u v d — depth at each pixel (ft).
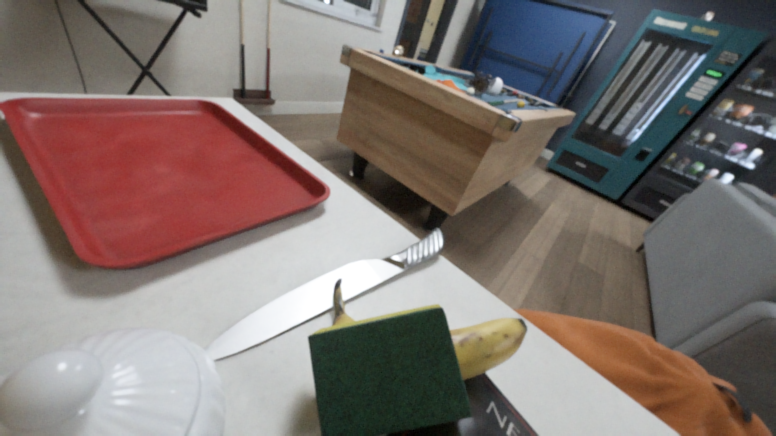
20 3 4.462
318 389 0.623
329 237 1.236
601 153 10.977
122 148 1.311
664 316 4.559
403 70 4.717
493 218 7.279
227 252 1.016
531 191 9.778
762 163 8.601
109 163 1.203
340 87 10.131
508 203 8.351
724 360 3.358
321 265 1.093
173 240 0.980
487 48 12.796
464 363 0.718
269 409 0.679
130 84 5.948
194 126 1.673
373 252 1.239
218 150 1.534
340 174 6.847
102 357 0.401
